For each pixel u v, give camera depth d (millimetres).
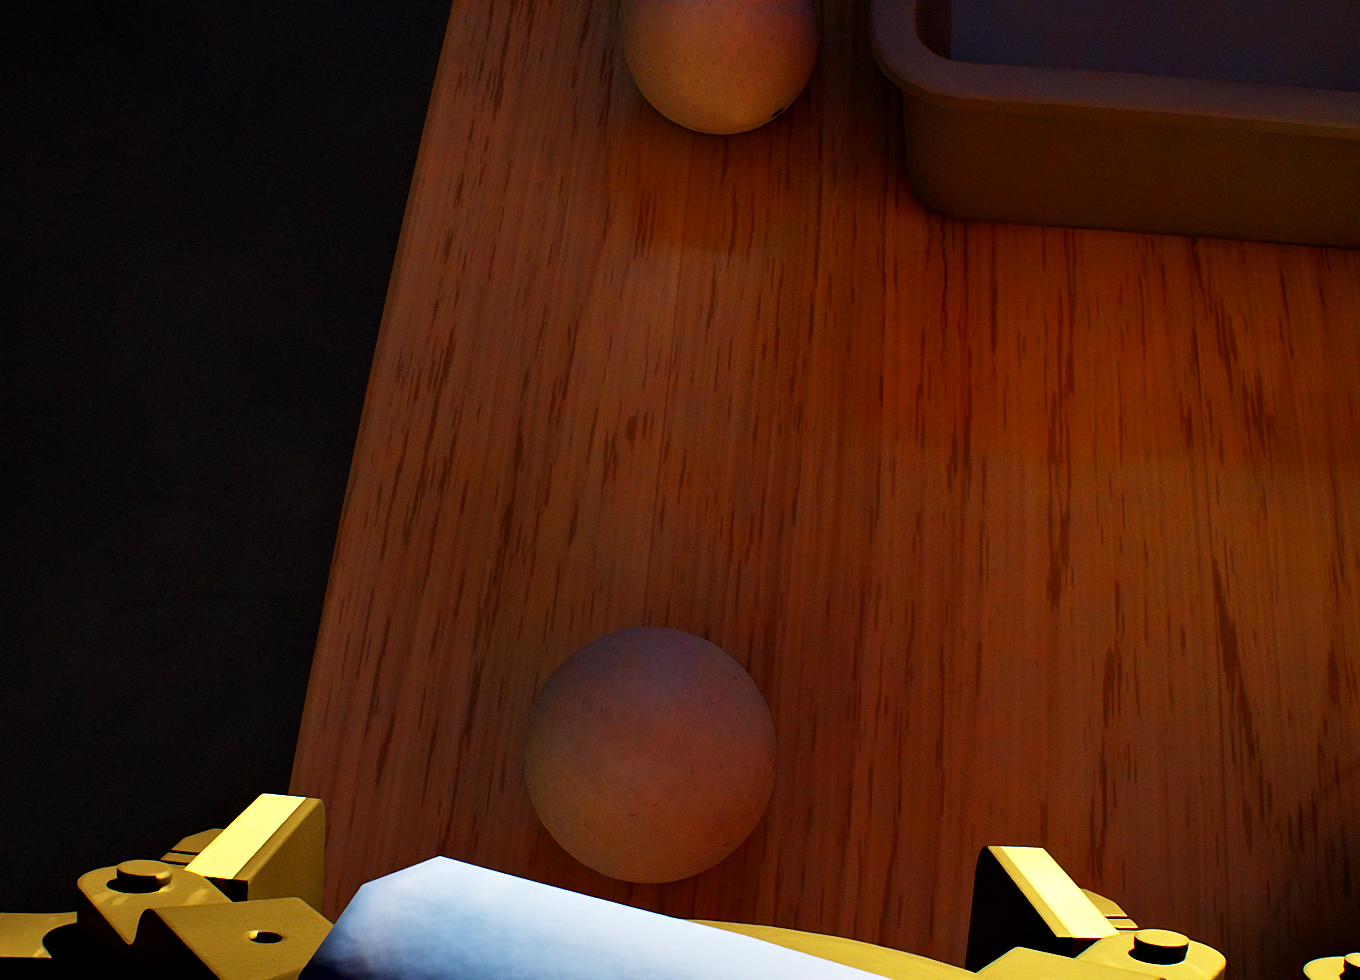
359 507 320
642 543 312
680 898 279
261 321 1398
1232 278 332
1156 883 273
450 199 356
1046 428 318
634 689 253
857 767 288
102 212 1473
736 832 258
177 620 1266
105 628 1266
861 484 315
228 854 152
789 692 296
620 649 261
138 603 1275
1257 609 296
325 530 1295
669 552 311
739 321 335
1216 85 287
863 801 285
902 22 299
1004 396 322
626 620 305
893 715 292
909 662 297
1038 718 290
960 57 362
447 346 337
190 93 1537
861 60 367
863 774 287
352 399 1353
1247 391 319
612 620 305
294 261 1427
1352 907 268
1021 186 324
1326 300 328
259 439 1341
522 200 354
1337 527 303
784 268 341
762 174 353
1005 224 342
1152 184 317
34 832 1187
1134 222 330
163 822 1185
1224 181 313
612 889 281
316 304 1402
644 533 313
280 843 158
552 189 355
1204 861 275
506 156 361
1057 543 306
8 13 1619
